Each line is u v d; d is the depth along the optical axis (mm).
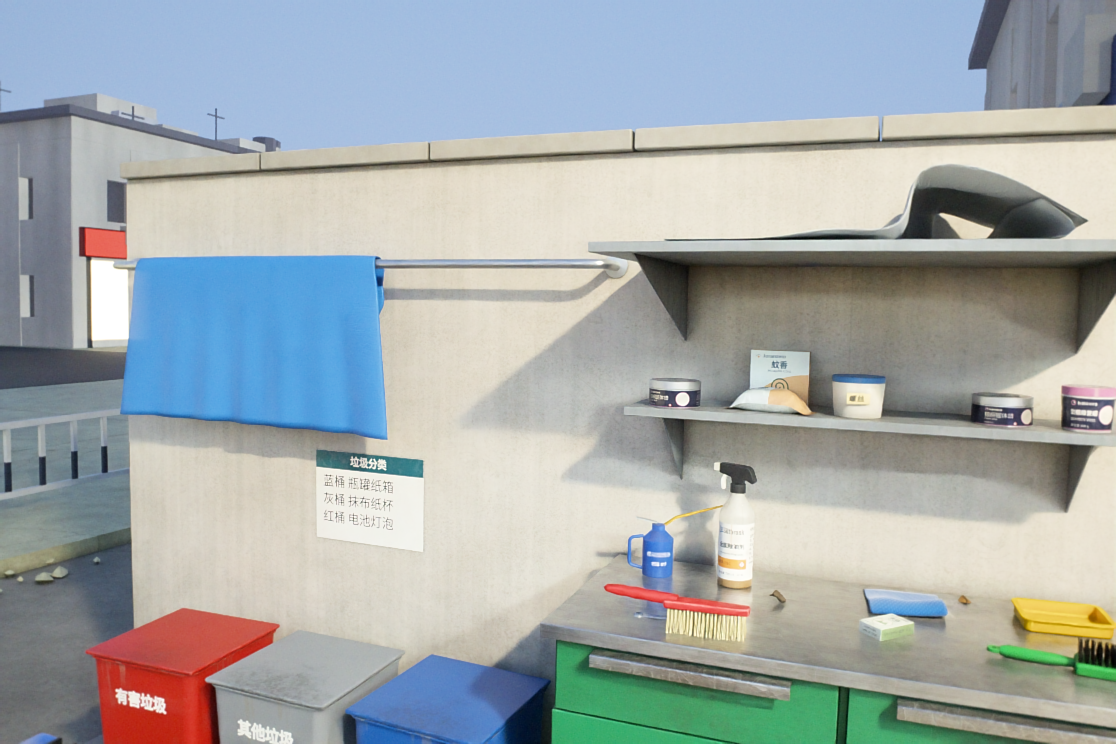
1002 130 1769
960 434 1642
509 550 2278
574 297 2171
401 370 2369
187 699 2152
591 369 2165
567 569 2220
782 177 1968
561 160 2163
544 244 2193
